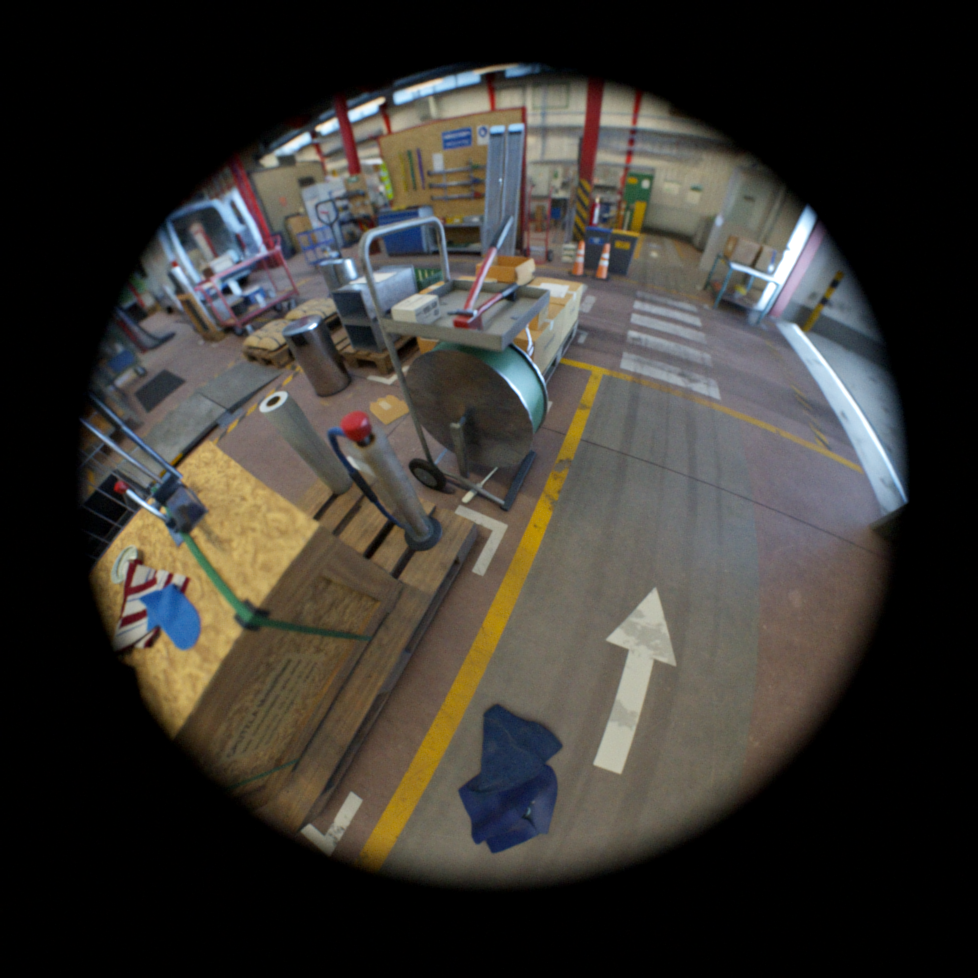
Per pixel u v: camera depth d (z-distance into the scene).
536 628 0.898
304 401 1.770
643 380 1.753
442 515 1.025
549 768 0.627
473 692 0.781
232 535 0.427
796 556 0.952
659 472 1.279
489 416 0.902
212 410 1.739
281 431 0.764
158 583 0.354
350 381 1.864
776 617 0.816
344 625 0.623
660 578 0.972
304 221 7.336
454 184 3.581
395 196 4.034
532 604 0.949
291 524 0.441
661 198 6.200
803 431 1.443
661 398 1.632
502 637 0.885
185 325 4.183
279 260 6.522
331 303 2.408
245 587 0.369
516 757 0.646
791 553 0.964
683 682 0.743
